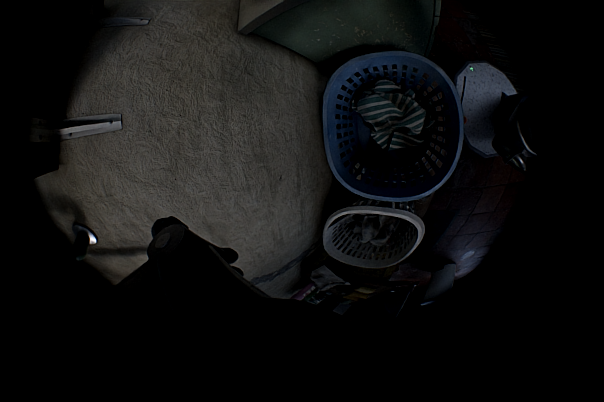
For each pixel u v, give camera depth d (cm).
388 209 25.6
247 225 25.0
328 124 35.0
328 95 32.9
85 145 6.7
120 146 11.1
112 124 10.0
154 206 13.3
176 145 17.3
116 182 9.8
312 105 44.3
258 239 26.6
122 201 9.7
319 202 48.3
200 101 20.0
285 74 35.1
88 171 6.6
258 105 28.6
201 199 19.2
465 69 21.0
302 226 40.5
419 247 47.4
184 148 18.2
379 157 41.3
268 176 30.2
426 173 24.2
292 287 38.5
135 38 9.3
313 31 25.4
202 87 20.0
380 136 39.5
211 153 21.4
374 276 21.8
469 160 36.3
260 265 25.6
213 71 21.1
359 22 19.2
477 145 23.7
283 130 34.0
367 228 36.3
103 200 7.3
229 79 23.6
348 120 43.9
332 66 49.3
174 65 15.9
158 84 14.7
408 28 15.8
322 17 19.3
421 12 8.0
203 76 19.9
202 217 18.6
